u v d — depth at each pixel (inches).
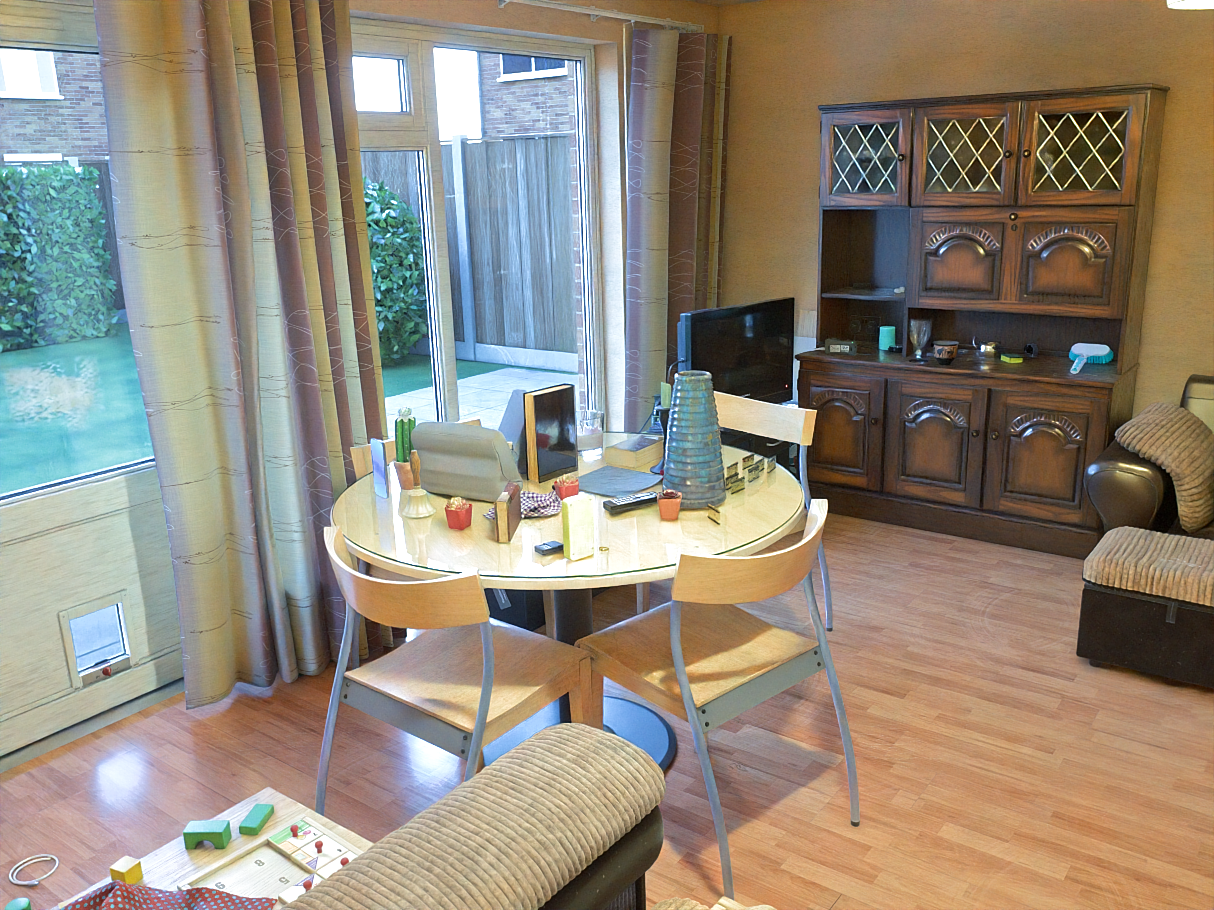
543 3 152.61
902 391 173.15
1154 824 97.48
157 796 107.14
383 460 103.25
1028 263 161.30
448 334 159.60
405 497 105.77
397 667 94.94
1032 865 92.42
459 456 102.28
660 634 98.28
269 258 117.94
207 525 119.60
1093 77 162.31
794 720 117.67
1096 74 161.96
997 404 164.06
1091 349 166.96
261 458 121.10
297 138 117.96
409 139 148.18
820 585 154.78
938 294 170.73
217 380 118.34
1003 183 160.84
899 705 120.15
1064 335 172.61
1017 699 120.61
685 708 87.88
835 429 181.96
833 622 142.26
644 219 178.73
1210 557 123.16
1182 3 109.08
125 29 103.25
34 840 100.61
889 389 174.47
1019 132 158.13
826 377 181.03
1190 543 126.99
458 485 103.22
